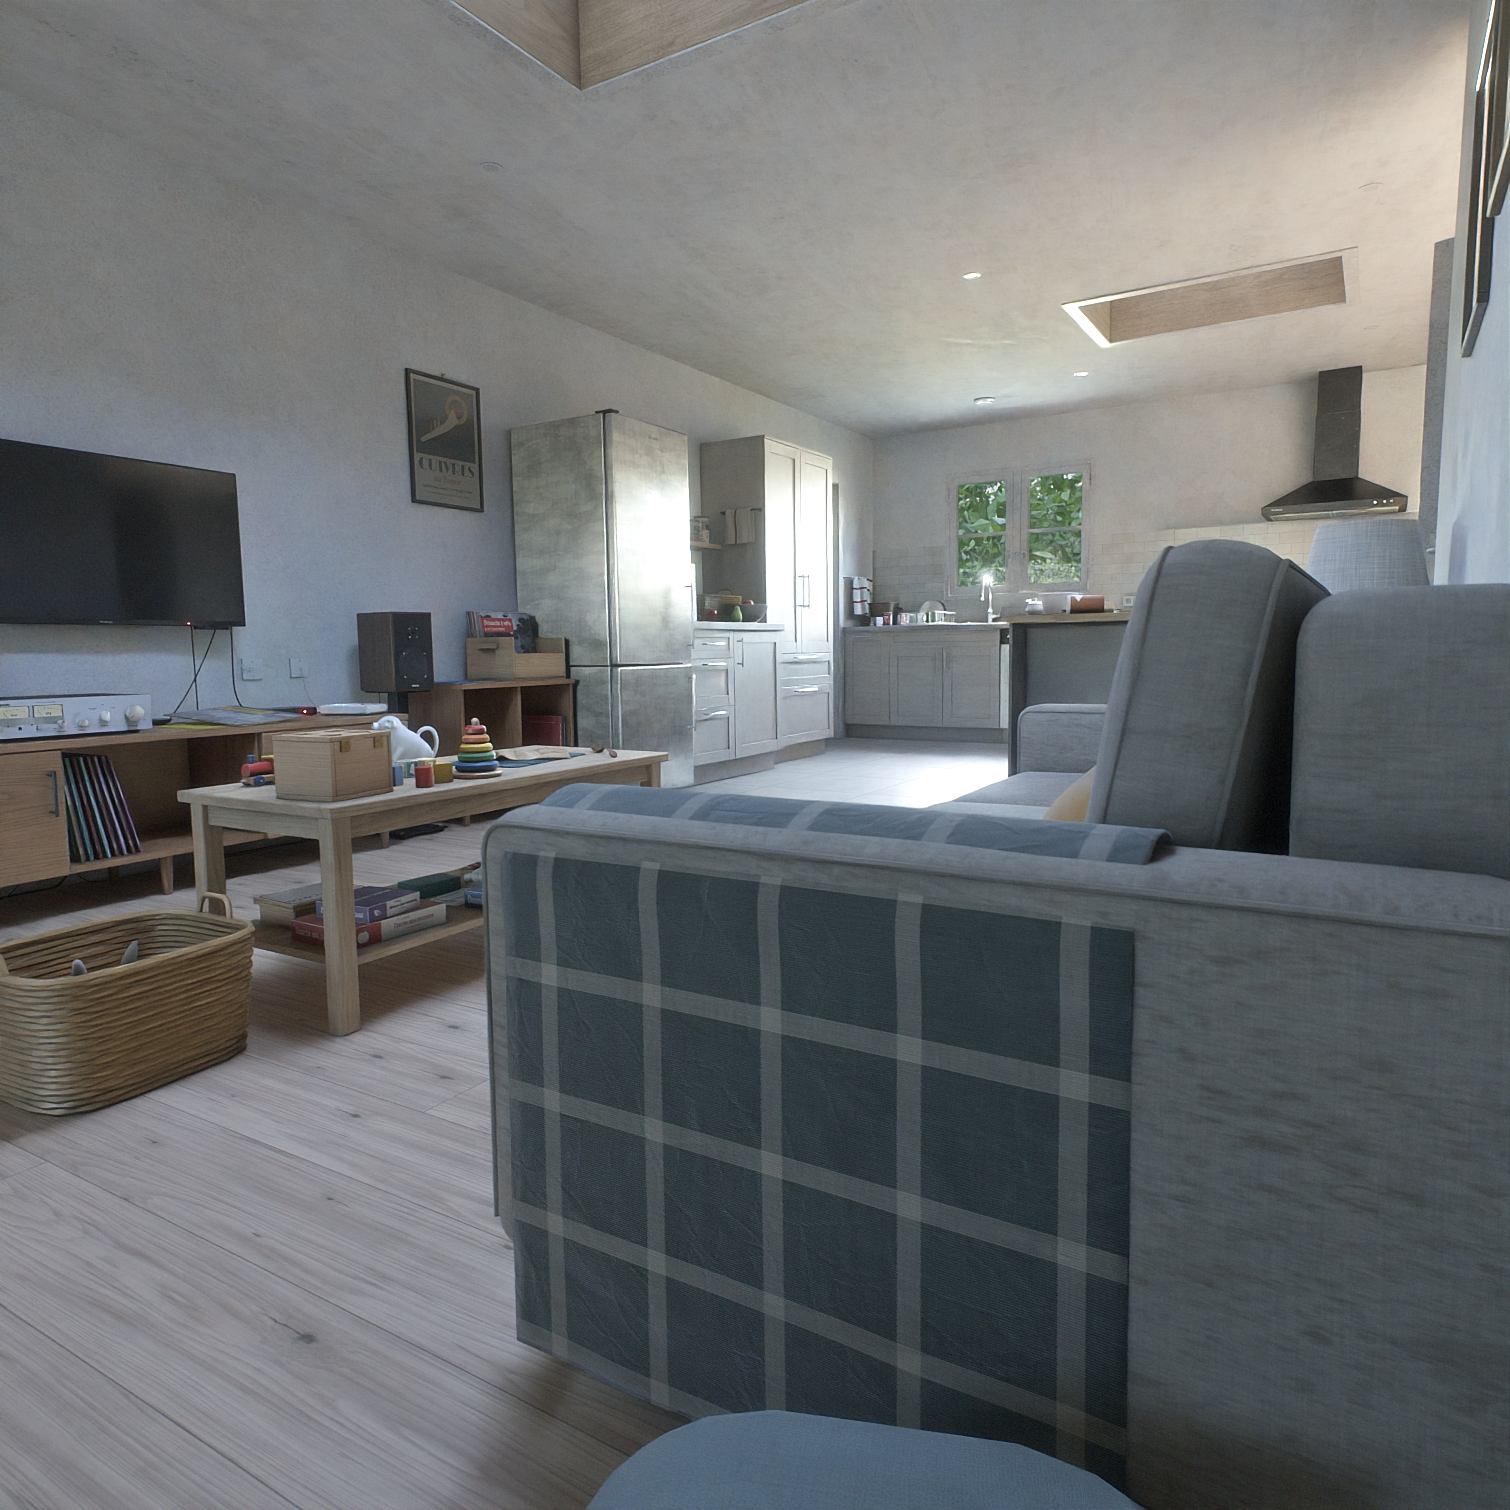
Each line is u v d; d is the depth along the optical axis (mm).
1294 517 6790
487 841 1059
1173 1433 728
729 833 915
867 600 8387
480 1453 970
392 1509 911
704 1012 912
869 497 8553
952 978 782
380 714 3887
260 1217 1377
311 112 3302
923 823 864
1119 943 715
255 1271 1259
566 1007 1000
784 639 6460
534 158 3611
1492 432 1540
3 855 2783
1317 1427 679
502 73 3086
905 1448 583
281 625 4008
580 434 4741
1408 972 628
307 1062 1888
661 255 4502
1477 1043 613
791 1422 607
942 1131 798
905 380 6674
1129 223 4246
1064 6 2807
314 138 3466
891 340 5796
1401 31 2967
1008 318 5442
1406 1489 655
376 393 4345
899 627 7913
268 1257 1287
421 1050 1934
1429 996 623
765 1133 887
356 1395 1048
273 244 3930
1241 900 682
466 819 4367
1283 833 1747
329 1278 1241
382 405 4372
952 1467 565
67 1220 1383
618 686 4755
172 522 3542
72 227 3343
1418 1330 643
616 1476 609
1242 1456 705
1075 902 736
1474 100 2456
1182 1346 719
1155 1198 720
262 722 3432
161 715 3629
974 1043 779
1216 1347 707
